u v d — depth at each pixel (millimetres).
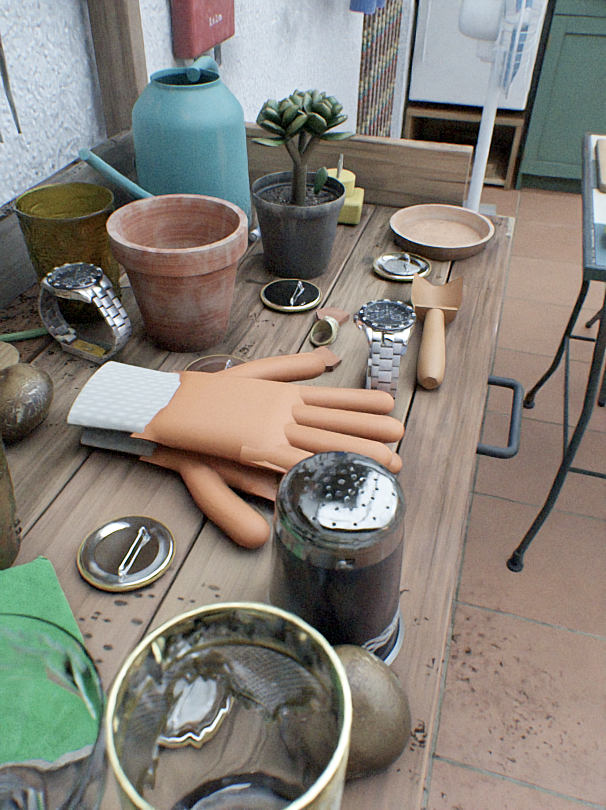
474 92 3019
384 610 357
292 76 1595
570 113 2981
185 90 705
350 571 328
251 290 700
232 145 738
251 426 469
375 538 322
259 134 854
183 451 484
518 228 2922
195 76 755
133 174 842
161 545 440
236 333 639
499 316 2385
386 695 330
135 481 491
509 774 1220
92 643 393
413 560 441
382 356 516
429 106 3178
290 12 1504
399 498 336
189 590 421
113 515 466
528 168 3144
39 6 756
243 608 230
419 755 349
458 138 3574
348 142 829
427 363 572
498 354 2207
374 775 341
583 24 2785
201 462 478
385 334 515
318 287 707
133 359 604
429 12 2860
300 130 644
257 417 476
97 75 877
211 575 430
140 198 628
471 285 715
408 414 577
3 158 744
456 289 673
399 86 3050
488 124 1943
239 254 568
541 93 2961
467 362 610
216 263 551
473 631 1434
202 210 617
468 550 1596
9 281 662
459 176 816
